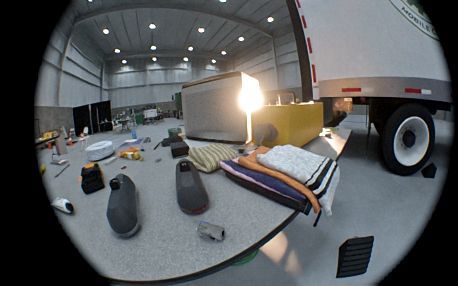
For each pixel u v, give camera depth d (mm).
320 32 1321
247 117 504
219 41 14698
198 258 80
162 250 76
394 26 392
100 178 146
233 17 9482
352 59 1070
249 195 212
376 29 644
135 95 13865
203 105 557
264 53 14573
